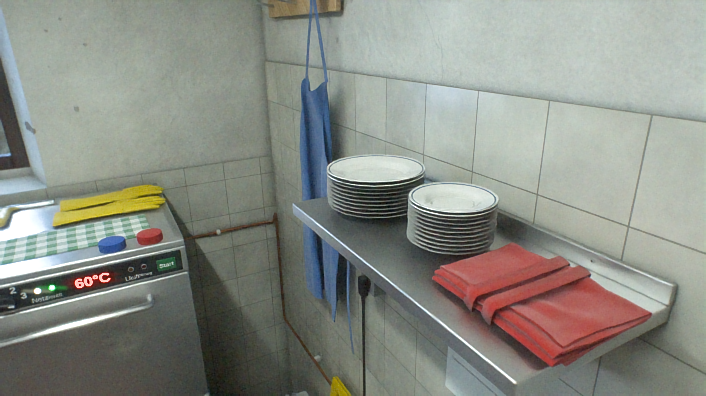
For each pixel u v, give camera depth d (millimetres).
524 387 466
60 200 1526
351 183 817
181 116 1699
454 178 909
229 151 1825
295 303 1999
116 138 1617
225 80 1735
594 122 628
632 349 641
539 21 686
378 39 1073
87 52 1501
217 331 2034
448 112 889
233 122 1797
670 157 551
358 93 1181
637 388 645
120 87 1576
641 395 642
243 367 2158
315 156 1395
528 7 699
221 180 1836
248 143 1851
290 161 1723
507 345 511
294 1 1368
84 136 1567
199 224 1847
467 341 519
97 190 1630
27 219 1373
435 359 1092
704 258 539
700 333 558
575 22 636
